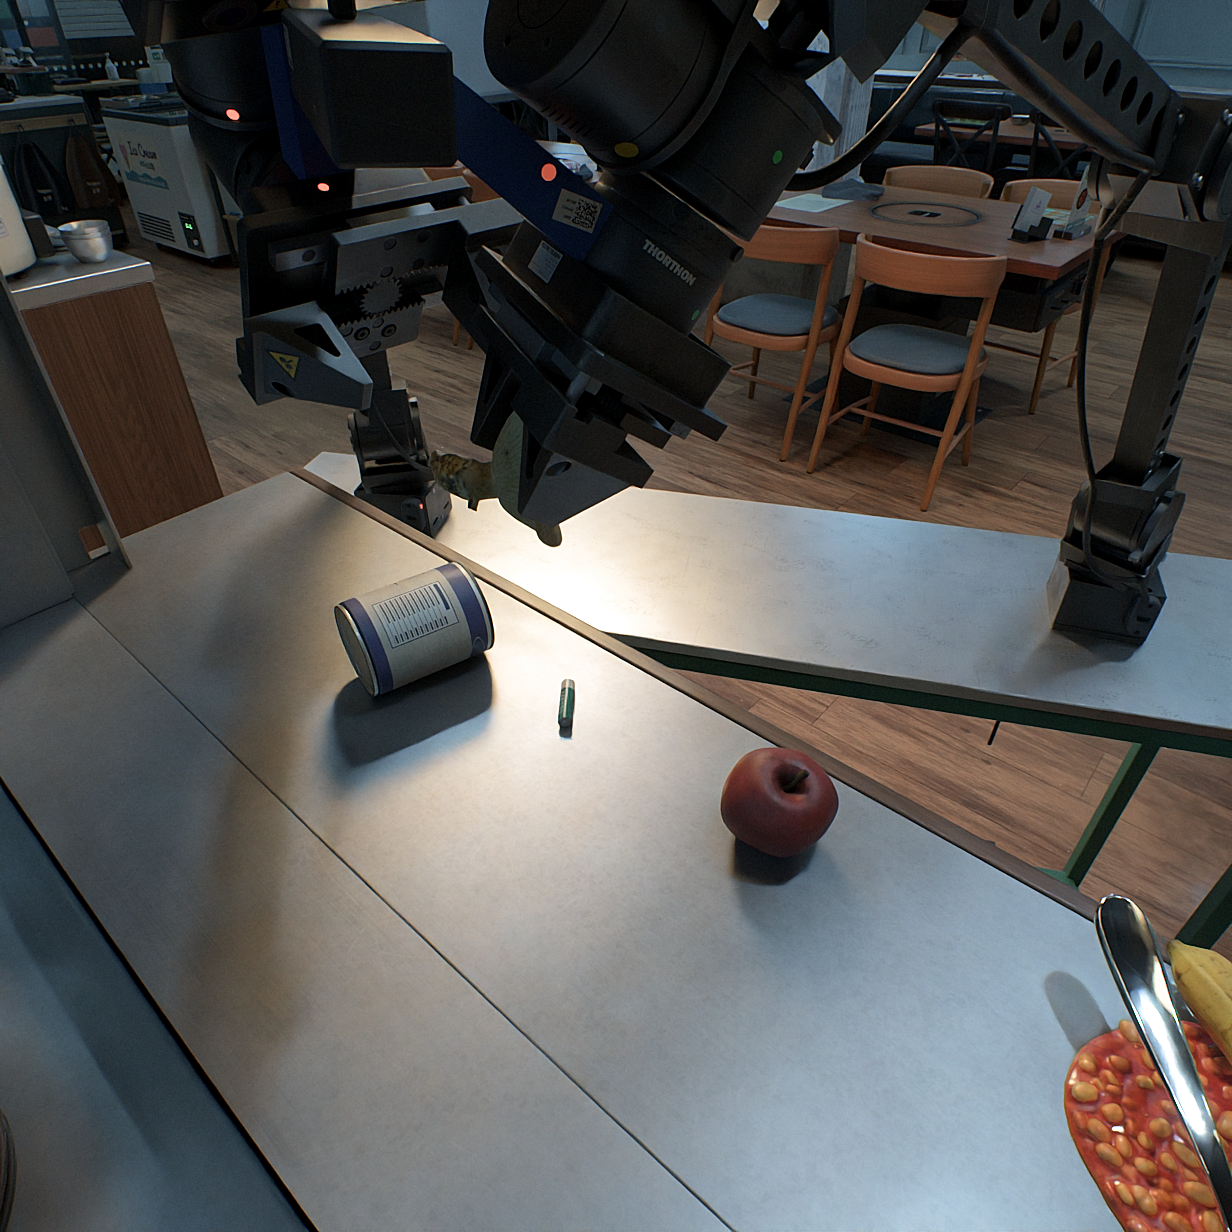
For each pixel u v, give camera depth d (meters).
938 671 0.861
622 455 0.279
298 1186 0.365
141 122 4.869
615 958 0.454
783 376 3.635
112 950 0.517
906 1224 0.353
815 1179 0.367
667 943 0.461
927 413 3.203
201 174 4.890
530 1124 0.386
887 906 0.478
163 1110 0.437
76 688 0.634
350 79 0.182
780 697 1.993
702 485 2.842
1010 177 5.409
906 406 3.140
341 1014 0.429
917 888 0.488
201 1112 0.436
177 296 4.736
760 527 1.094
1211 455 3.004
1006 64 0.326
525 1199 0.361
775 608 0.951
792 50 0.244
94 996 0.488
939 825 0.524
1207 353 3.853
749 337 2.831
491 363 0.346
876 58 0.256
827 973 0.446
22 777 0.561
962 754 1.838
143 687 0.634
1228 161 0.478
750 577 1.002
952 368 2.496
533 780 0.558
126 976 0.500
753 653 0.888
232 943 0.461
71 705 0.619
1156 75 0.424
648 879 0.495
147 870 0.501
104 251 1.863
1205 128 0.466
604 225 0.274
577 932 0.467
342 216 0.331
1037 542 1.060
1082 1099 0.385
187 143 4.766
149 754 0.578
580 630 0.688
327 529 0.821
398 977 0.445
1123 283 4.784
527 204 0.260
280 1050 0.414
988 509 2.699
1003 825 1.680
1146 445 0.744
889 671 0.862
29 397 0.683
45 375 0.650
